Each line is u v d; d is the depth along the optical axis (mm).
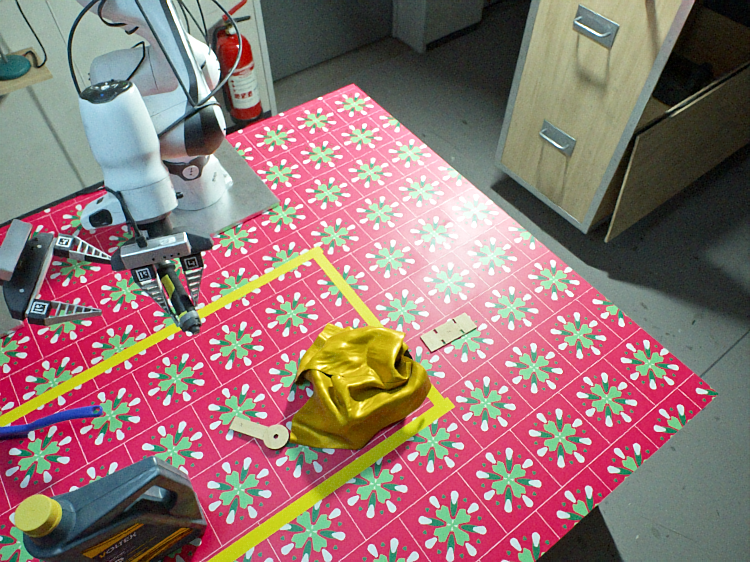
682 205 2470
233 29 2224
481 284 1285
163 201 790
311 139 1584
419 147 1569
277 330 1204
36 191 2292
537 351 1181
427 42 3137
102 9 812
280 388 1123
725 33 2595
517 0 3537
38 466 1024
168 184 797
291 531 962
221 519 973
